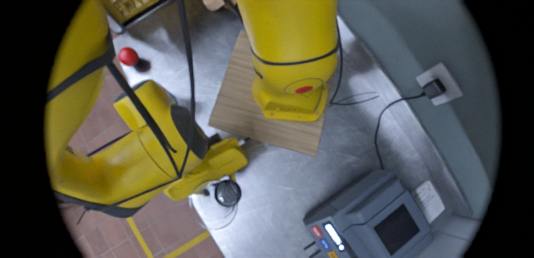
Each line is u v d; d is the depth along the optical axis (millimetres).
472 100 355
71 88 81
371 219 405
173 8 649
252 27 208
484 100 327
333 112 598
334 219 436
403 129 586
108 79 1517
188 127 268
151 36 629
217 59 618
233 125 573
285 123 578
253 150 573
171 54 618
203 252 1321
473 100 353
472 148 408
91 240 1297
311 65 211
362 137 587
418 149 569
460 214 544
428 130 518
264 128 574
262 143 577
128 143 243
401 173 571
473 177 439
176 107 297
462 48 320
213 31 635
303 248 498
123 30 633
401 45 451
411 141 580
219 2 613
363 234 415
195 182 447
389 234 400
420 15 363
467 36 297
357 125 593
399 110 557
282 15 182
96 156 234
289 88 239
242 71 602
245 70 602
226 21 642
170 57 617
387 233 400
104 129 1447
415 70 455
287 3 173
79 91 87
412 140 573
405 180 568
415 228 402
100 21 88
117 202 223
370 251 419
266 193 554
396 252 394
